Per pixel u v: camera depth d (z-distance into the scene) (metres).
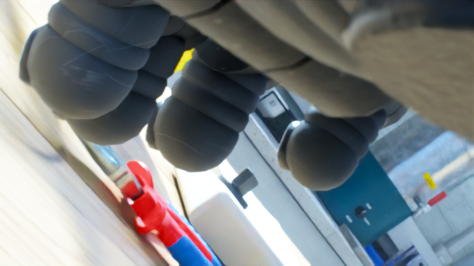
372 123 0.167
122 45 0.123
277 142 2.713
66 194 0.406
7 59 0.458
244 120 0.160
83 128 0.144
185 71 0.160
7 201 0.334
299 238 2.588
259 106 2.615
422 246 3.459
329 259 2.652
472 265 3.566
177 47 0.145
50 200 0.380
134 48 0.124
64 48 0.122
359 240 2.842
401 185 2.791
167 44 0.143
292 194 2.484
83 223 0.402
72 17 0.122
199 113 0.157
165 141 0.159
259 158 2.429
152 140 0.162
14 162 0.369
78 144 0.482
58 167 0.421
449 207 3.467
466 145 2.776
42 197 0.373
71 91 0.123
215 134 0.157
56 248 0.350
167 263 0.494
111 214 0.454
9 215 0.327
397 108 0.171
